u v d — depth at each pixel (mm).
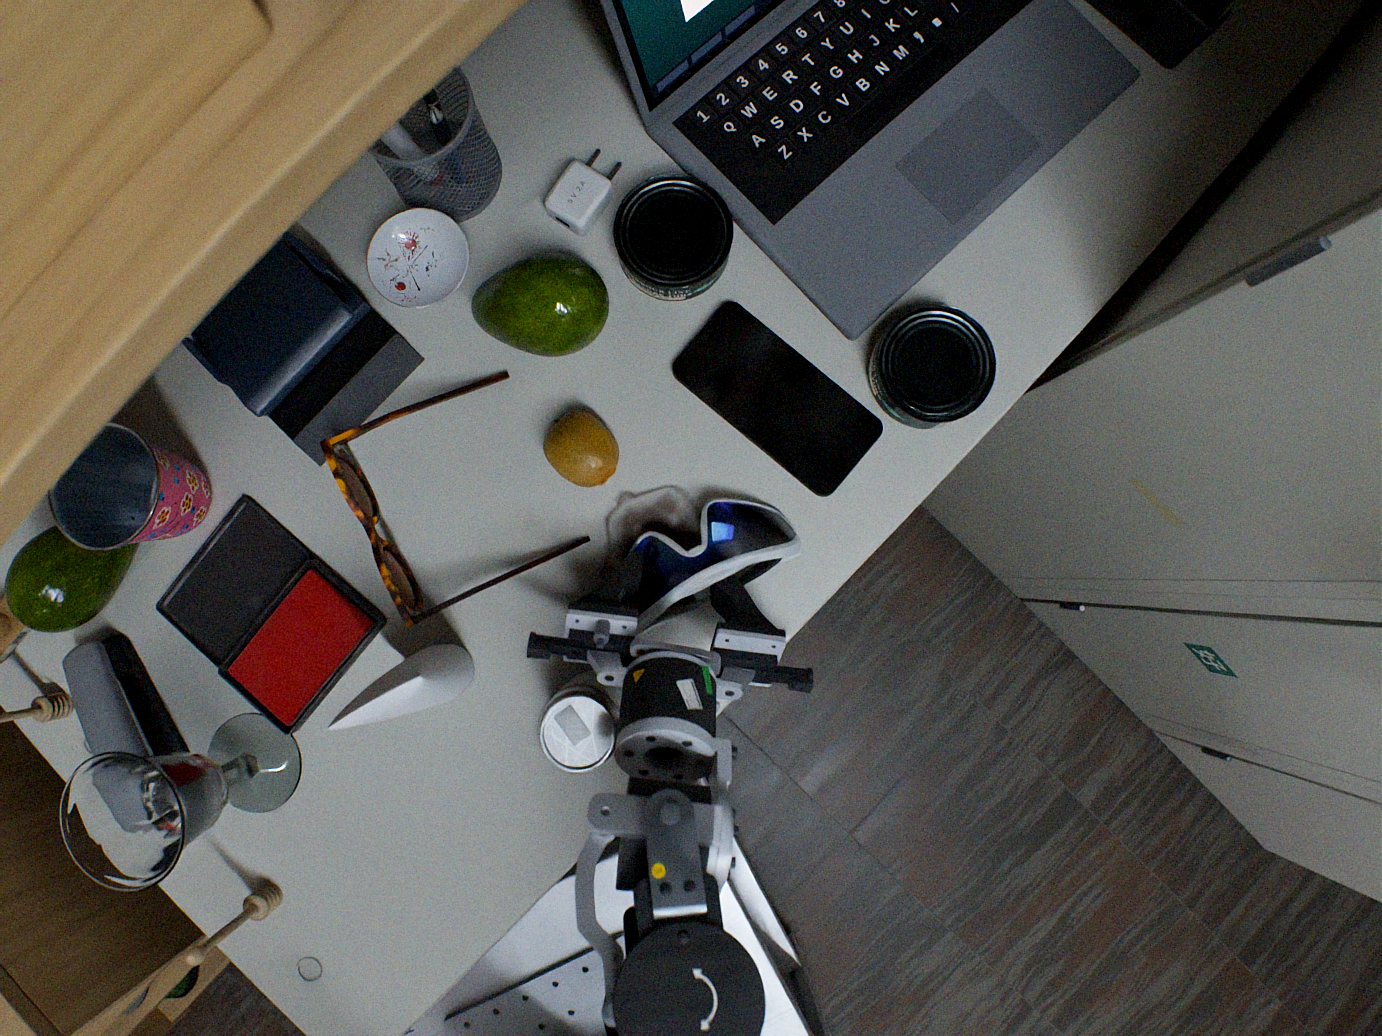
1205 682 921
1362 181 362
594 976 815
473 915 585
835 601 1313
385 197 608
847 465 590
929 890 1293
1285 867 1293
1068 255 607
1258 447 531
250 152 191
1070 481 802
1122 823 1297
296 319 528
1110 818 1298
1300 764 873
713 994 339
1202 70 614
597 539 597
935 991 1286
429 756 590
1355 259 359
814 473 590
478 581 596
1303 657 692
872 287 589
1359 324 386
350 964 583
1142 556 804
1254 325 449
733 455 600
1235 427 535
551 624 594
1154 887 1292
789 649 1310
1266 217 471
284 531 590
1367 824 838
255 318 538
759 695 1307
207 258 193
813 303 598
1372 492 469
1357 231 346
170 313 196
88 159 176
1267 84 614
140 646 593
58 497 511
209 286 201
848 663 1309
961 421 601
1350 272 367
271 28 192
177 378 602
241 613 592
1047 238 607
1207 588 745
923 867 1295
